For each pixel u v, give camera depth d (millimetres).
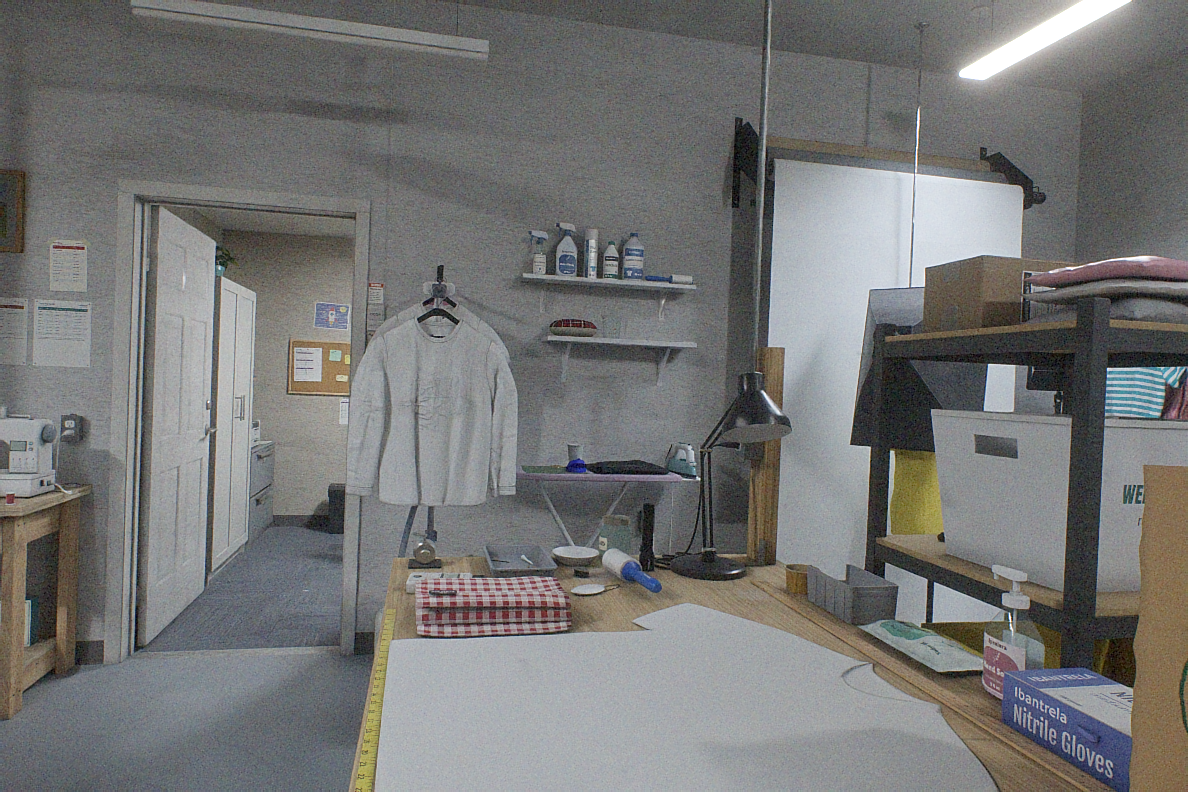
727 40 3721
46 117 3116
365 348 3406
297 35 2655
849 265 3524
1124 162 3920
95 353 3174
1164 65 3723
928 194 3605
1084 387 1091
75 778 2308
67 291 3146
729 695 990
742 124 3769
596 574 1610
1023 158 4121
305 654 3399
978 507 1357
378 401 2527
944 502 1445
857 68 3897
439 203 3462
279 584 4501
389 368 2555
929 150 3996
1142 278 1225
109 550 3186
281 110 3309
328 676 3162
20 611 2714
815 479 3509
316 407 6214
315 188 3346
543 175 3561
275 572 4766
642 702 957
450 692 964
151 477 3380
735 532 3807
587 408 3631
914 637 1177
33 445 2812
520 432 3564
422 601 1204
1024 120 4117
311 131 3337
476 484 2605
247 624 3769
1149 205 3775
